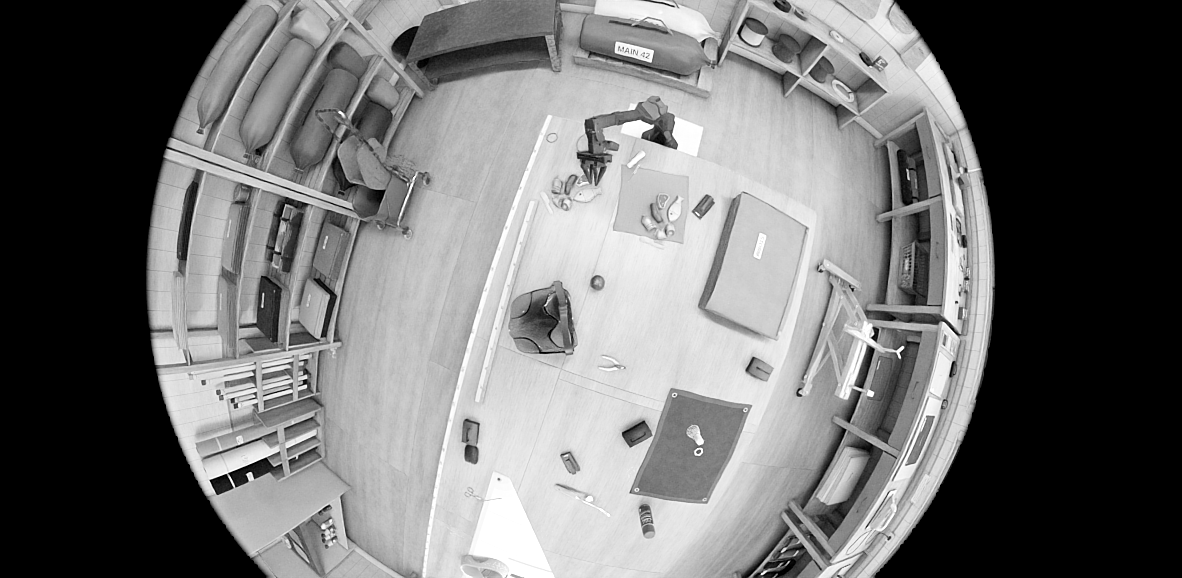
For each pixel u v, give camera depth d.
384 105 1.863
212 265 0.935
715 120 1.813
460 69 1.875
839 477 1.253
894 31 0.514
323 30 0.941
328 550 1.602
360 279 2.045
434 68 1.906
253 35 0.447
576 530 1.175
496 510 1.222
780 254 1.048
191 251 0.716
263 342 1.448
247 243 0.992
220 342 1.043
